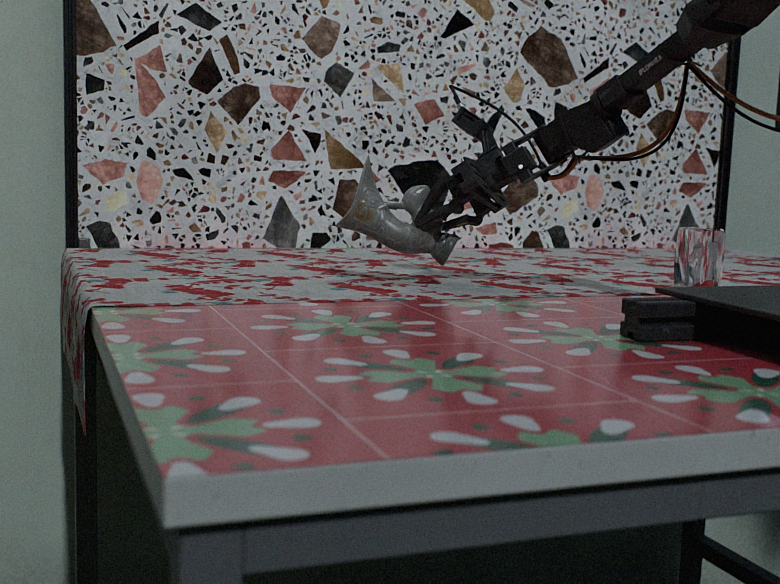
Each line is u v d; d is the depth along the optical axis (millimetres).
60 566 1812
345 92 1840
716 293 1016
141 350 850
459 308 1156
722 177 2154
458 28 1903
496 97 1952
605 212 2081
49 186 1711
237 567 553
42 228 1717
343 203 1870
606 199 2077
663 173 2119
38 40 1672
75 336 1208
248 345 888
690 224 2164
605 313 1157
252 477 538
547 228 2036
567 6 1980
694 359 896
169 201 1753
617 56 2038
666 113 2100
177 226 1764
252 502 540
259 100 1785
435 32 1887
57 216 1723
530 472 602
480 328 1022
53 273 1734
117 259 1534
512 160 1280
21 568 1787
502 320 1079
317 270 1483
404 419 654
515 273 1536
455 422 651
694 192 2155
